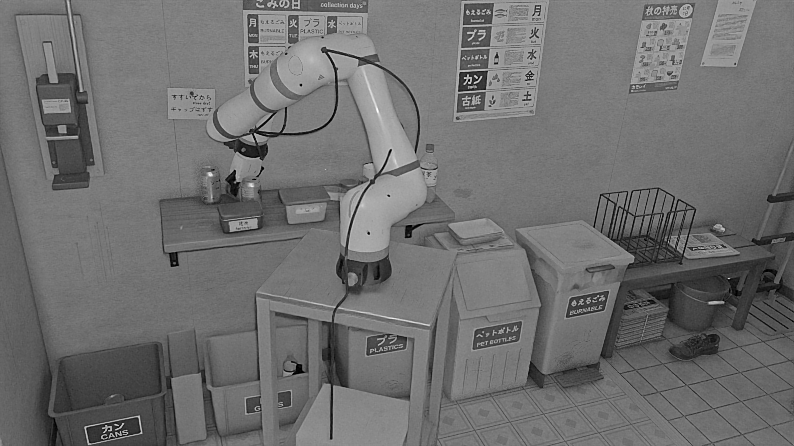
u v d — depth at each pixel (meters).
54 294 2.263
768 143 3.189
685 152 3.021
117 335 2.412
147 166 2.188
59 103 1.861
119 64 2.024
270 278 1.746
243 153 2.097
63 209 2.152
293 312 1.682
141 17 1.990
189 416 2.286
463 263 2.512
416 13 2.288
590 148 2.815
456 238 2.592
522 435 2.458
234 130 1.894
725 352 3.008
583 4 2.504
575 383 2.643
